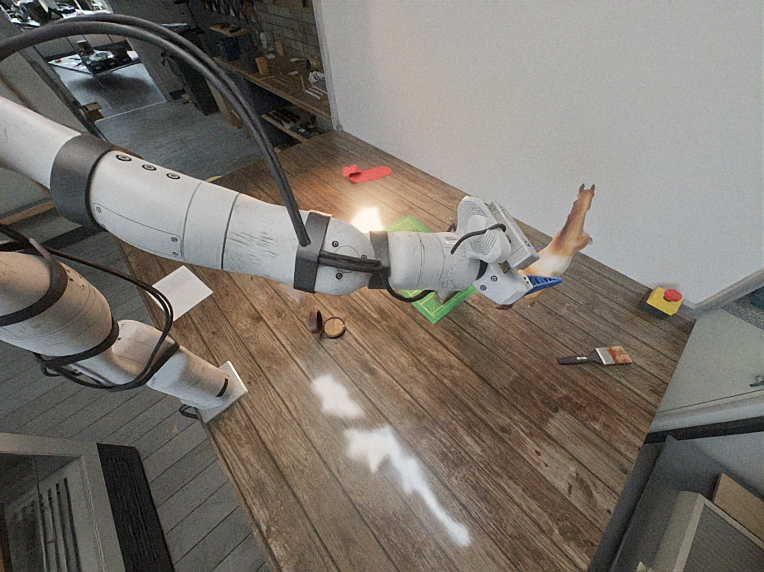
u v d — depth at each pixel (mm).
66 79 5220
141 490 1251
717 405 1054
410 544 532
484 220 277
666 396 1198
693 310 795
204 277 955
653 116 647
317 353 775
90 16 163
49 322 271
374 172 1315
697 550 930
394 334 803
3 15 2955
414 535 540
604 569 1113
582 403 675
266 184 1286
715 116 578
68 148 164
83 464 1090
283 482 597
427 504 568
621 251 873
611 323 803
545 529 539
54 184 164
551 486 579
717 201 650
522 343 774
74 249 2349
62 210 175
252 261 212
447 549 526
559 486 579
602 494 568
